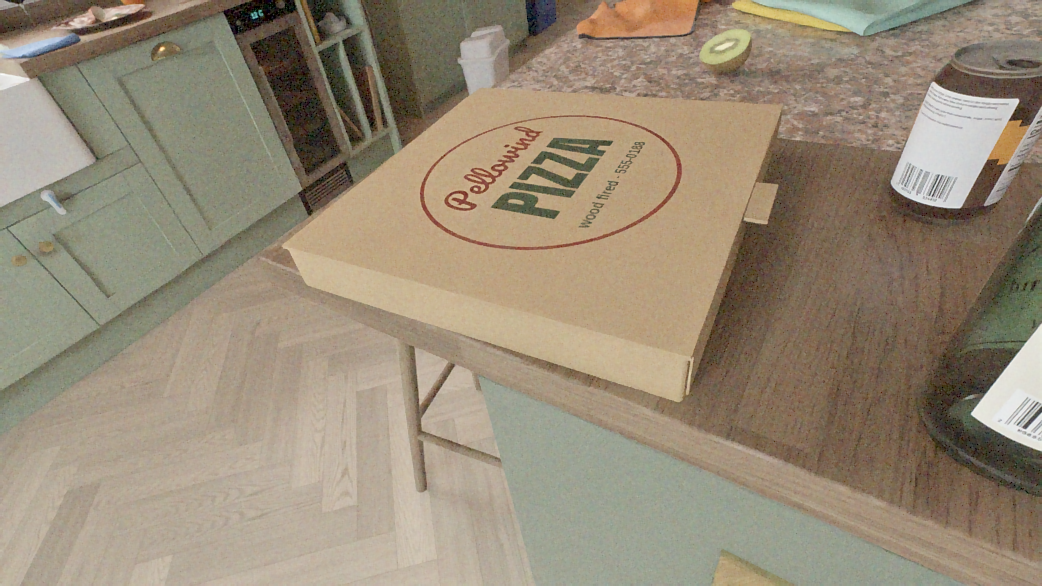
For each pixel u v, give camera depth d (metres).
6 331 1.563
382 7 2.677
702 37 0.776
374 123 2.593
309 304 1.912
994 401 0.237
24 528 1.393
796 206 0.445
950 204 0.381
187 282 2.008
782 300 0.368
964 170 0.365
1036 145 0.454
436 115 3.036
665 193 0.409
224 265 2.114
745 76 0.652
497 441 0.472
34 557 1.326
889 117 0.526
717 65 0.643
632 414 0.330
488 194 0.449
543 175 0.458
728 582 0.385
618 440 0.358
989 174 0.362
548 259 0.370
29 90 1.436
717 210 0.382
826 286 0.372
